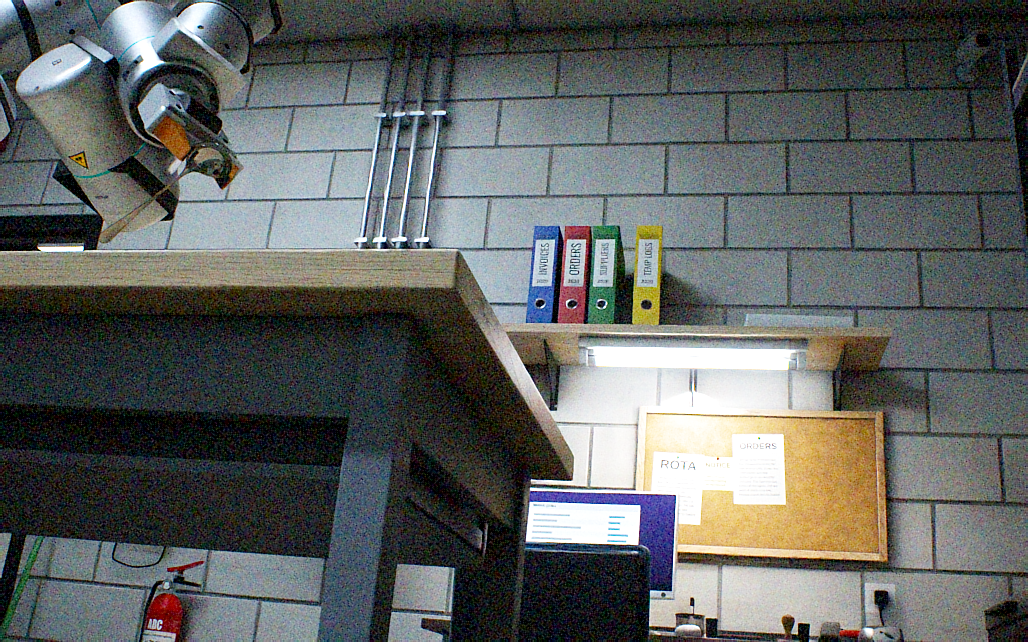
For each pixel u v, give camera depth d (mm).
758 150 3403
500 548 1300
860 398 3032
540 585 2097
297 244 3601
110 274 867
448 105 3702
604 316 2961
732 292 3233
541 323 2988
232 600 3159
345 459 816
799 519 2921
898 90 3396
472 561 1258
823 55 3493
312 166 3714
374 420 824
